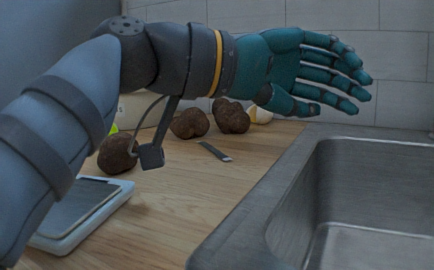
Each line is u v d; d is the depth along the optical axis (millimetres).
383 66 538
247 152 441
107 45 187
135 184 333
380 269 383
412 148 442
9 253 117
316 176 486
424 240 433
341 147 502
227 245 213
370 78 268
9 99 560
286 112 290
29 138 133
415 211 448
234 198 295
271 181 327
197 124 522
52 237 194
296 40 267
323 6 572
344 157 502
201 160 411
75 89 159
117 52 189
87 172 368
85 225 220
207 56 218
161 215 264
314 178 467
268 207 269
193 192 311
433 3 465
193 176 355
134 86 219
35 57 608
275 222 263
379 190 477
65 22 669
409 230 455
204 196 301
